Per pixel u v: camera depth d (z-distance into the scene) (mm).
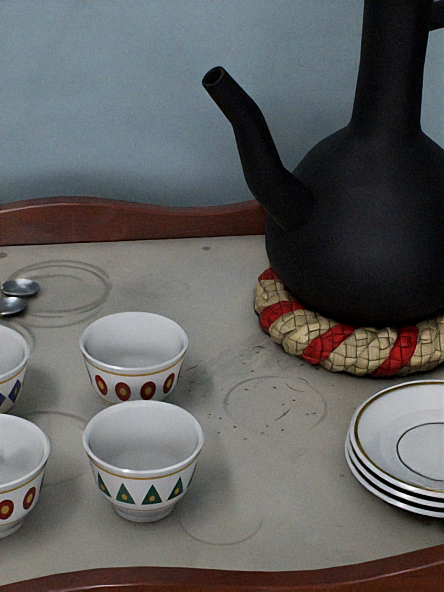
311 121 1080
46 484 694
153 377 720
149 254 924
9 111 1041
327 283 764
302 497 694
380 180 751
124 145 1071
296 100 1067
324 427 750
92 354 751
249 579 603
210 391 777
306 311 803
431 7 726
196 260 919
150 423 689
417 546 663
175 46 1028
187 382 785
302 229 768
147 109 1055
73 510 676
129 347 770
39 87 1033
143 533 663
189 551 653
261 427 748
